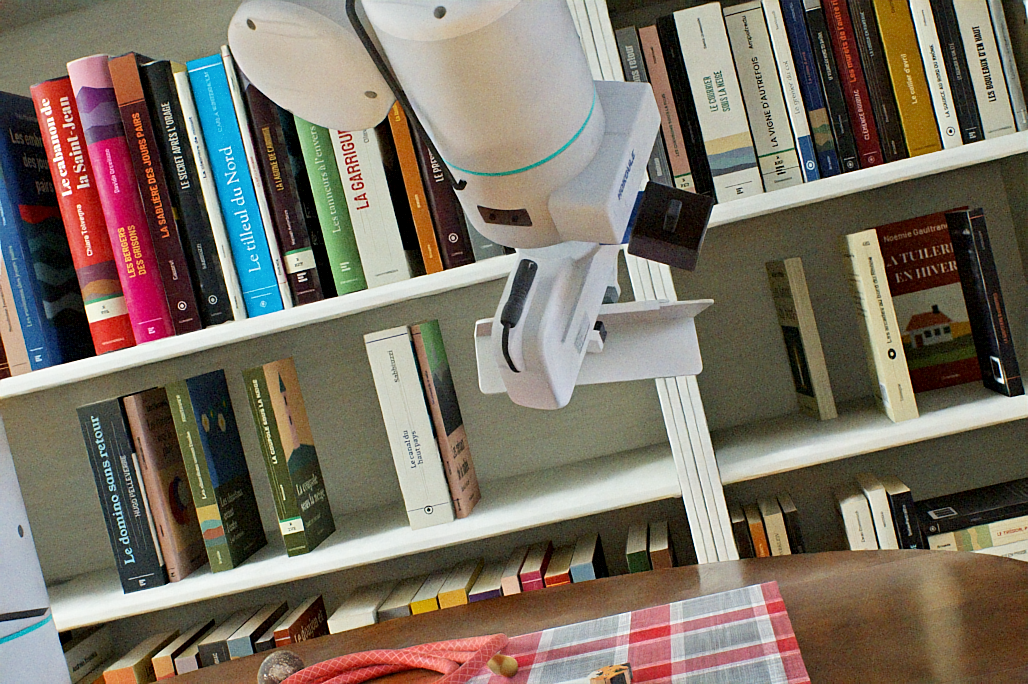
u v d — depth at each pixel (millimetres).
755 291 1614
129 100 1419
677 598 1164
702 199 894
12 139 1476
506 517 1394
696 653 991
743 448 1443
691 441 1363
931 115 1342
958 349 1516
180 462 1543
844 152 1353
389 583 1561
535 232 861
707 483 1364
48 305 1471
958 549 1374
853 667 885
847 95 1354
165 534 1462
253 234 1423
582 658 1049
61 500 1711
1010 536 1367
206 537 1459
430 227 1407
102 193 1432
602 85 869
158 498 1460
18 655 889
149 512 1463
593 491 1401
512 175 819
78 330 1530
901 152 1353
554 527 1655
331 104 832
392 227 1408
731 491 1632
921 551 1124
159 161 1421
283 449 1439
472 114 778
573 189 833
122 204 1427
